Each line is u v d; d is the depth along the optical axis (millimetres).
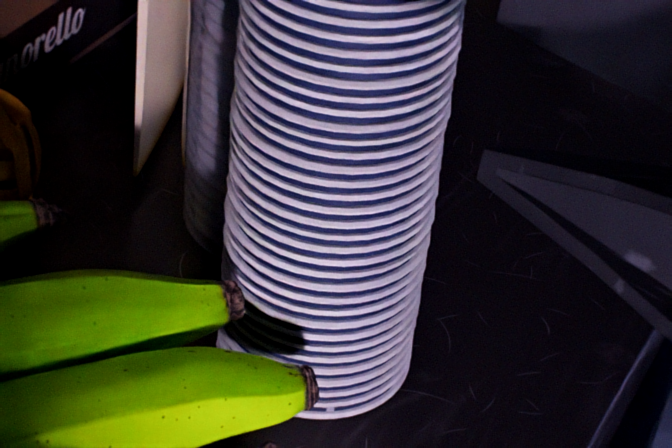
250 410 584
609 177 416
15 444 541
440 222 788
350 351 652
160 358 581
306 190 601
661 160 851
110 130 826
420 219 629
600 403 693
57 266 734
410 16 562
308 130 587
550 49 510
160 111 811
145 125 788
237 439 656
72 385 561
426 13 565
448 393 690
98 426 555
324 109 579
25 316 569
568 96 894
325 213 605
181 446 577
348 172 594
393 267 633
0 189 725
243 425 587
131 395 563
